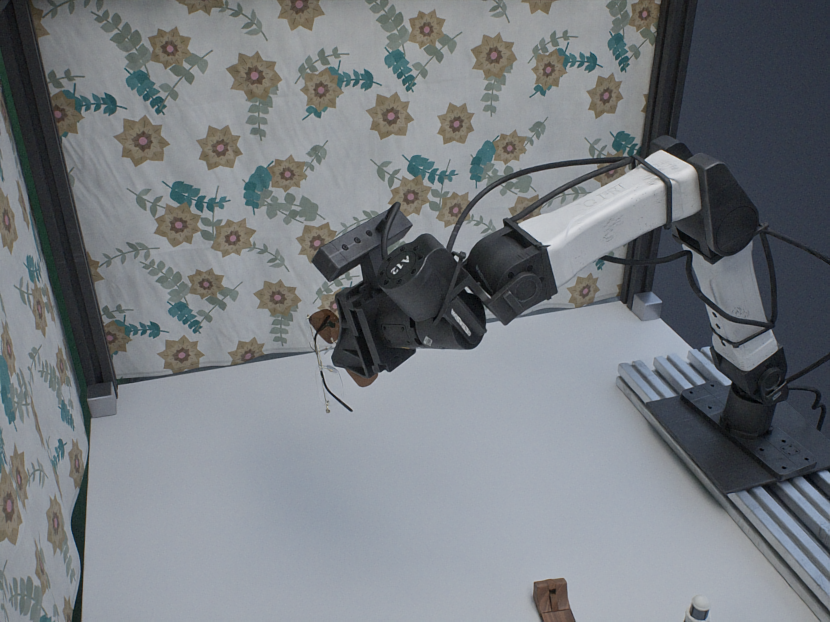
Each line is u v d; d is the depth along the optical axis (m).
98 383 1.262
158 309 1.271
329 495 1.094
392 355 0.888
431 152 1.274
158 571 0.983
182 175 1.180
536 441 1.187
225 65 1.128
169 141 1.152
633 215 0.833
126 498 1.089
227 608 0.936
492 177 1.337
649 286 1.484
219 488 1.106
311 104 1.184
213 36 1.104
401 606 0.939
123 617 0.925
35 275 1.013
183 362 1.333
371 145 1.247
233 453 1.167
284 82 1.154
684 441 1.114
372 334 0.865
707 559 0.995
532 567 0.987
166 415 1.241
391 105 1.221
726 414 1.118
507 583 0.966
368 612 0.931
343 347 0.929
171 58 1.095
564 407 1.255
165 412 1.248
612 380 1.315
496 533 1.034
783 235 0.898
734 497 1.040
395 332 0.851
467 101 1.256
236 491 1.101
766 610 0.930
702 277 0.955
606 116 1.338
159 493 1.097
